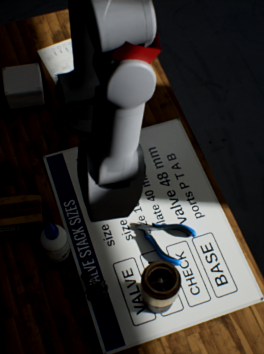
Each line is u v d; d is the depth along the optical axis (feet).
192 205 3.577
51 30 4.360
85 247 3.423
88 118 3.810
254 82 7.717
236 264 3.375
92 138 2.378
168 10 8.419
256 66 7.866
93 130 2.345
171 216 3.536
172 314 3.216
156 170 3.708
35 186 3.647
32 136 3.848
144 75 2.088
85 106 3.682
